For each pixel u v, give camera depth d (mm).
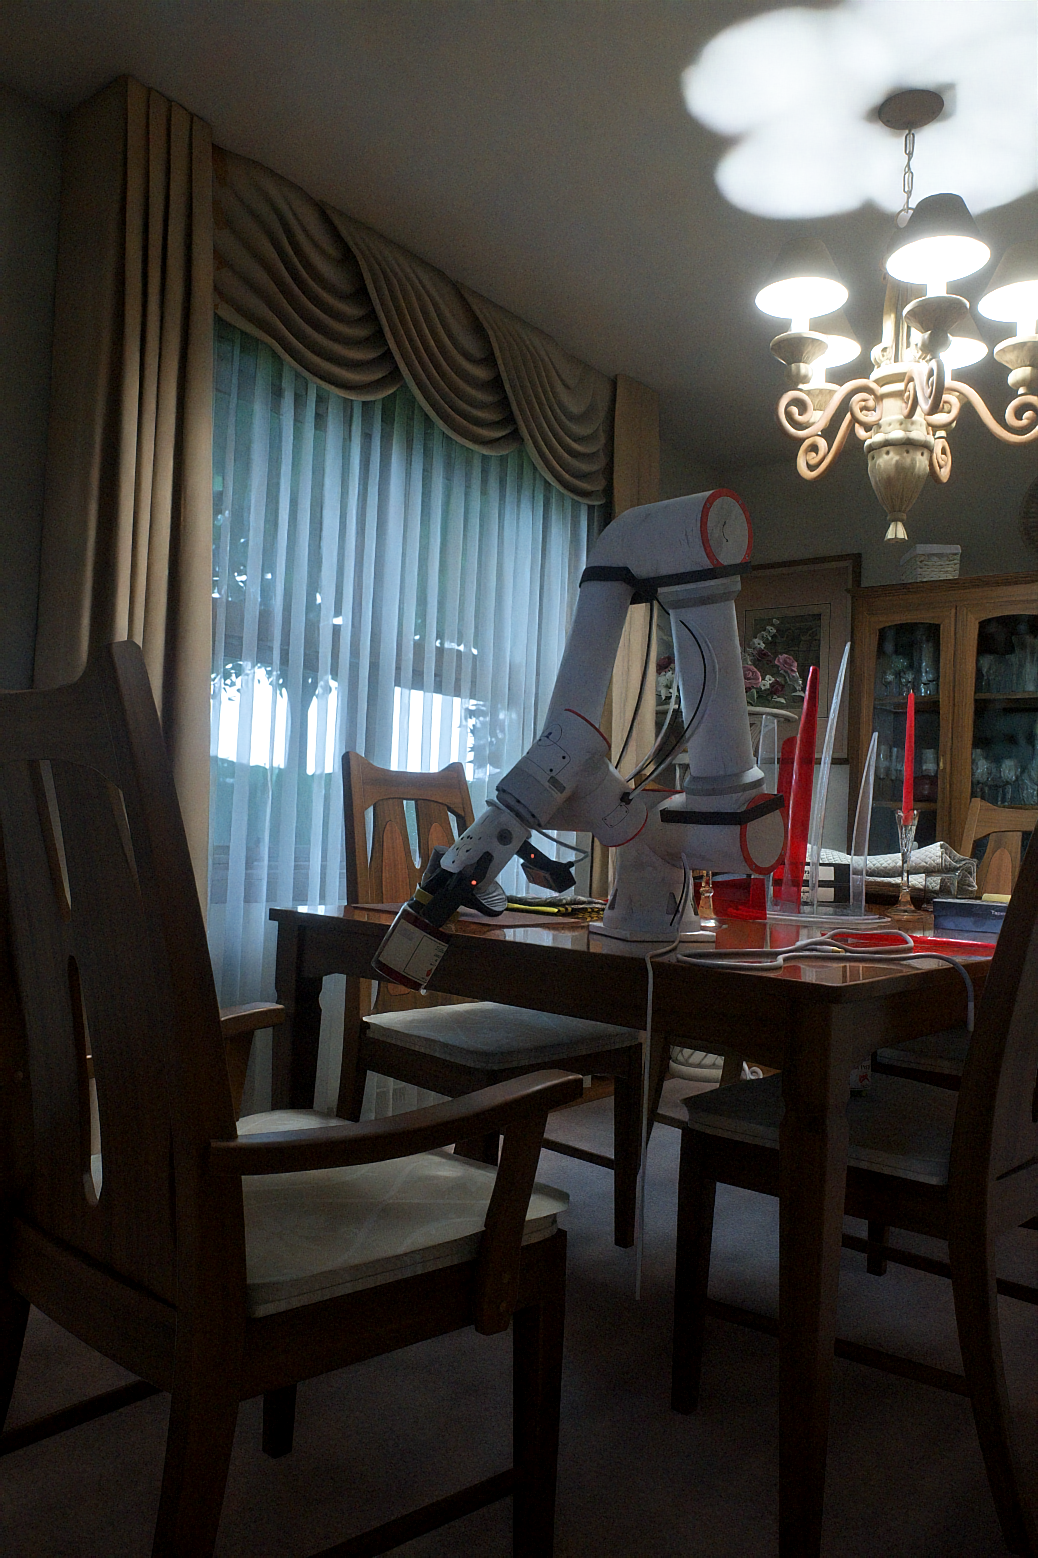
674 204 2826
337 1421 1702
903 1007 1476
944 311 2118
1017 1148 1629
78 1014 1156
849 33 2197
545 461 3472
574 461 3564
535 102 2451
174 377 2500
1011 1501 1465
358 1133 1086
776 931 1958
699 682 1593
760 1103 1780
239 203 2670
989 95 2360
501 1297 1206
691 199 2800
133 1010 1073
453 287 3277
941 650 3891
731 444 4558
